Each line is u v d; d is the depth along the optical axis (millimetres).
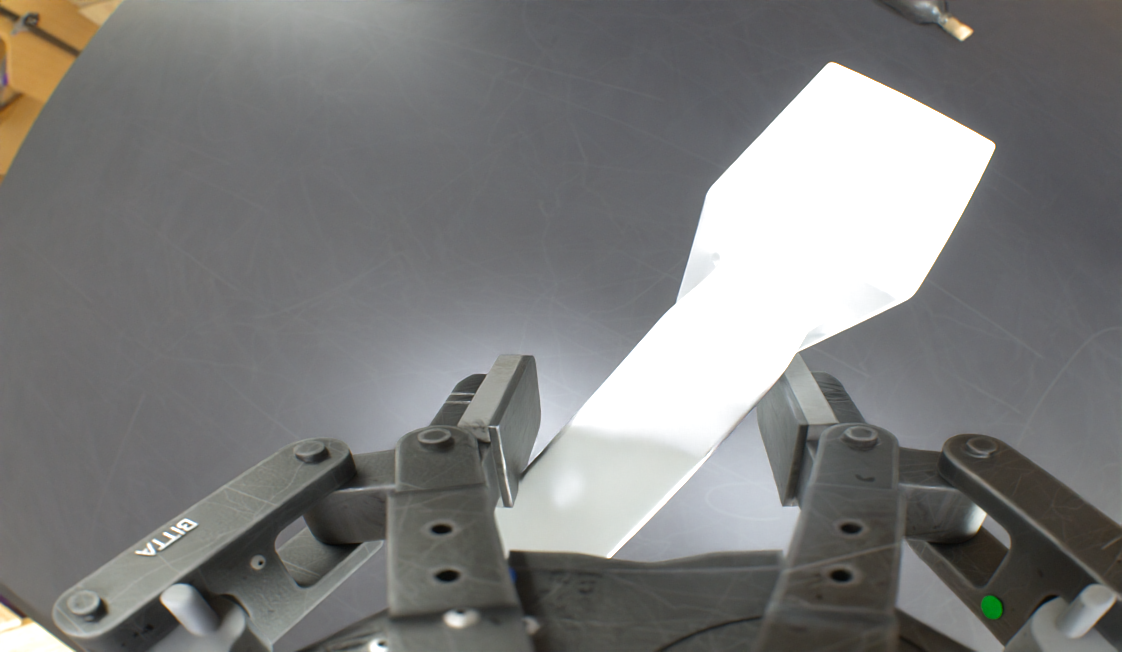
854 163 90
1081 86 352
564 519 115
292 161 423
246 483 83
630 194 386
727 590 61
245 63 447
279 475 86
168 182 439
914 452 91
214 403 406
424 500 73
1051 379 335
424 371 388
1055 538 58
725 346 115
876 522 62
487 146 403
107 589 56
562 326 381
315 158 420
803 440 99
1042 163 352
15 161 487
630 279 379
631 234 383
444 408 118
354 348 397
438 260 397
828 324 118
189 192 434
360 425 389
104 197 450
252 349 407
